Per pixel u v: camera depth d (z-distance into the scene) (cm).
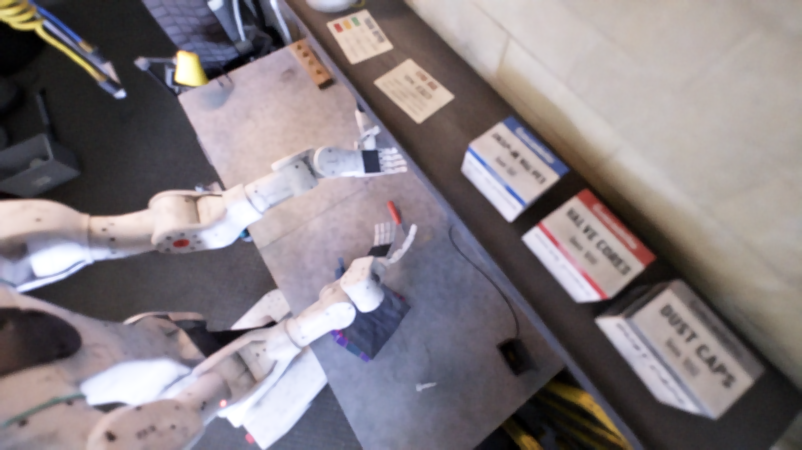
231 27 249.2
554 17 34.8
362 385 85.3
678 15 25.5
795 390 34.7
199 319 84.0
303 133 116.4
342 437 155.5
